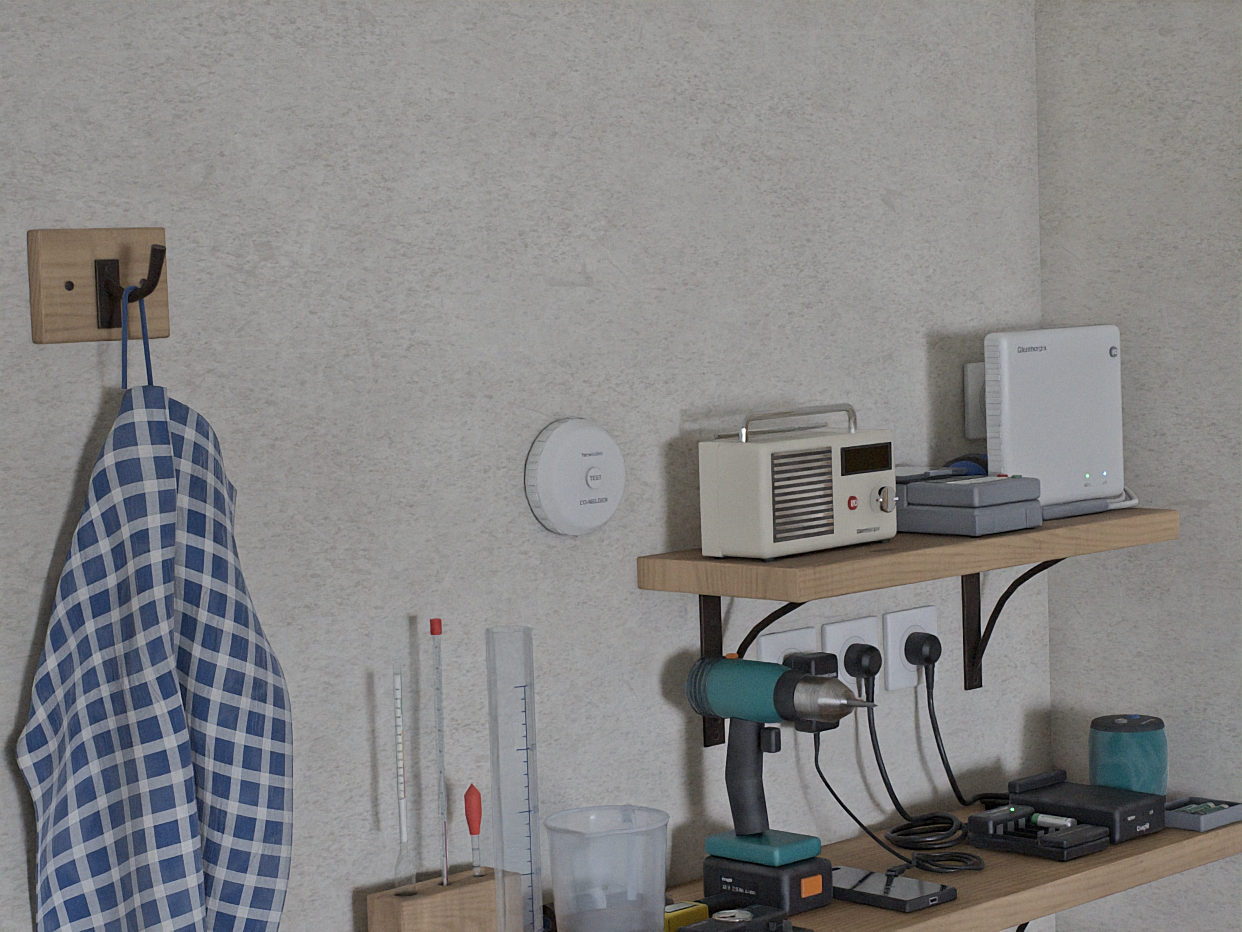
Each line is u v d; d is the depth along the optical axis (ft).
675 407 8.605
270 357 7.455
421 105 7.818
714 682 8.328
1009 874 8.641
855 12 9.179
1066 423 9.297
